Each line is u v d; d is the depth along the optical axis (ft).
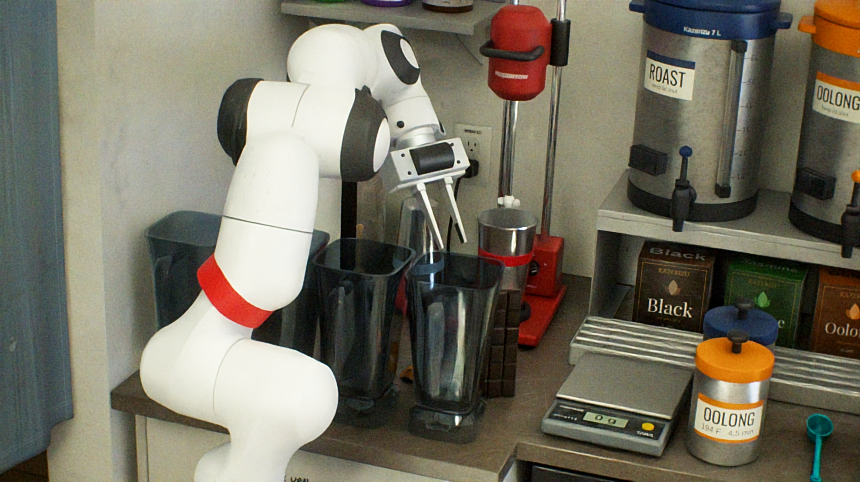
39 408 6.834
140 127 7.142
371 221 8.728
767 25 7.504
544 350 7.921
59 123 6.706
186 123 7.612
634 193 7.983
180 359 5.692
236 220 5.642
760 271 7.925
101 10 6.607
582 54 8.496
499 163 8.888
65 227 6.994
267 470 5.745
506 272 7.893
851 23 7.199
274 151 5.637
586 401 7.105
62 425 7.411
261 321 5.796
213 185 8.043
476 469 6.702
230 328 5.734
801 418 7.287
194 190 7.826
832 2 7.401
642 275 8.070
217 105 7.933
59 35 6.653
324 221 8.433
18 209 6.439
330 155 5.883
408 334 8.039
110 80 6.789
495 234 7.811
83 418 7.350
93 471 7.446
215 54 7.809
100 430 7.339
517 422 7.137
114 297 7.153
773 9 7.526
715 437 6.756
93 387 7.262
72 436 7.414
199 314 5.683
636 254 8.745
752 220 7.853
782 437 7.091
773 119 8.259
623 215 7.879
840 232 7.330
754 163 7.815
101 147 6.808
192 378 5.667
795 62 8.111
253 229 5.611
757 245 7.691
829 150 7.472
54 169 6.764
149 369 5.764
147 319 7.528
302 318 8.174
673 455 6.886
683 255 8.100
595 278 8.132
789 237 7.632
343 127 5.863
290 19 8.696
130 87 6.982
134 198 7.196
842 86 7.329
